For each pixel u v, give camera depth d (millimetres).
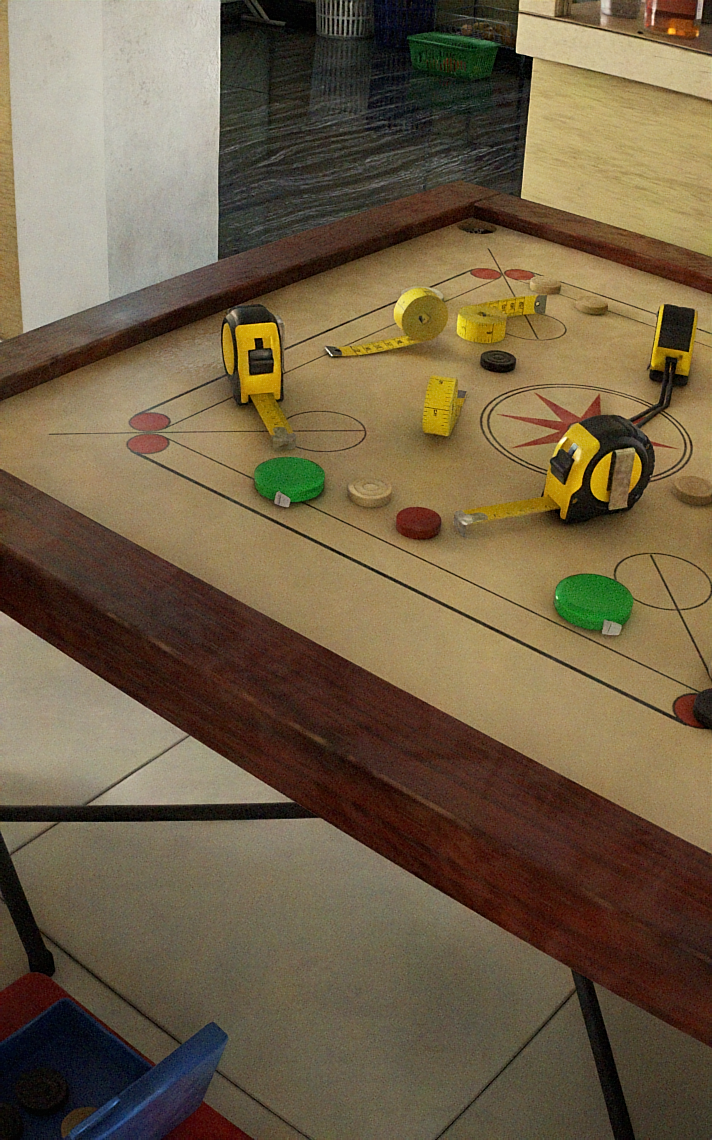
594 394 1077
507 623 800
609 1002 1316
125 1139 590
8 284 2388
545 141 1528
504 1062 1249
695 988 567
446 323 1132
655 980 582
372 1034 1278
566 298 1257
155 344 1127
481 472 957
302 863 1481
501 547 872
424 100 4597
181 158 2777
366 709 699
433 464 964
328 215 3402
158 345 1125
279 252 1280
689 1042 1267
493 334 1151
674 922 574
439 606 812
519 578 842
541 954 1373
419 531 872
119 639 766
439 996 1322
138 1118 580
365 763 663
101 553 815
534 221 1404
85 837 1498
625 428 879
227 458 960
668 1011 585
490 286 1274
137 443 975
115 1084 715
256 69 4960
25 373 1037
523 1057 1255
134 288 2830
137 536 867
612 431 873
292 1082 1223
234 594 815
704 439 1018
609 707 734
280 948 1372
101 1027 717
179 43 2628
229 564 843
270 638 749
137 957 1350
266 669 724
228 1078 1224
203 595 782
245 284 1207
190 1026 1276
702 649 783
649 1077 1230
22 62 2151
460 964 1360
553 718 725
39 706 1694
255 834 1517
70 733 1652
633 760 696
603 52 1381
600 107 1458
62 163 2322
